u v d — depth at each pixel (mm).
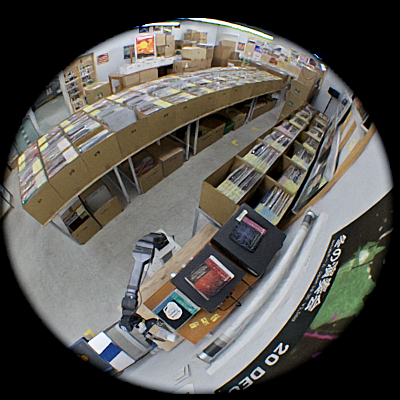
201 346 552
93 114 1469
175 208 2180
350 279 194
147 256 725
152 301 631
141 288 1010
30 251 1608
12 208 1882
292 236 817
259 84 2436
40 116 3703
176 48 3753
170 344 824
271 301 387
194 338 558
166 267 1100
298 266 422
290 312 305
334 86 1733
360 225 263
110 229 1964
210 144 2811
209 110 2055
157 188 2311
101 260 1758
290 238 827
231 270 658
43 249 1677
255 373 181
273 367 166
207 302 587
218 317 614
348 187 448
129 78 2592
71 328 1227
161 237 1004
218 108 2165
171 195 2271
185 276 635
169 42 3173
